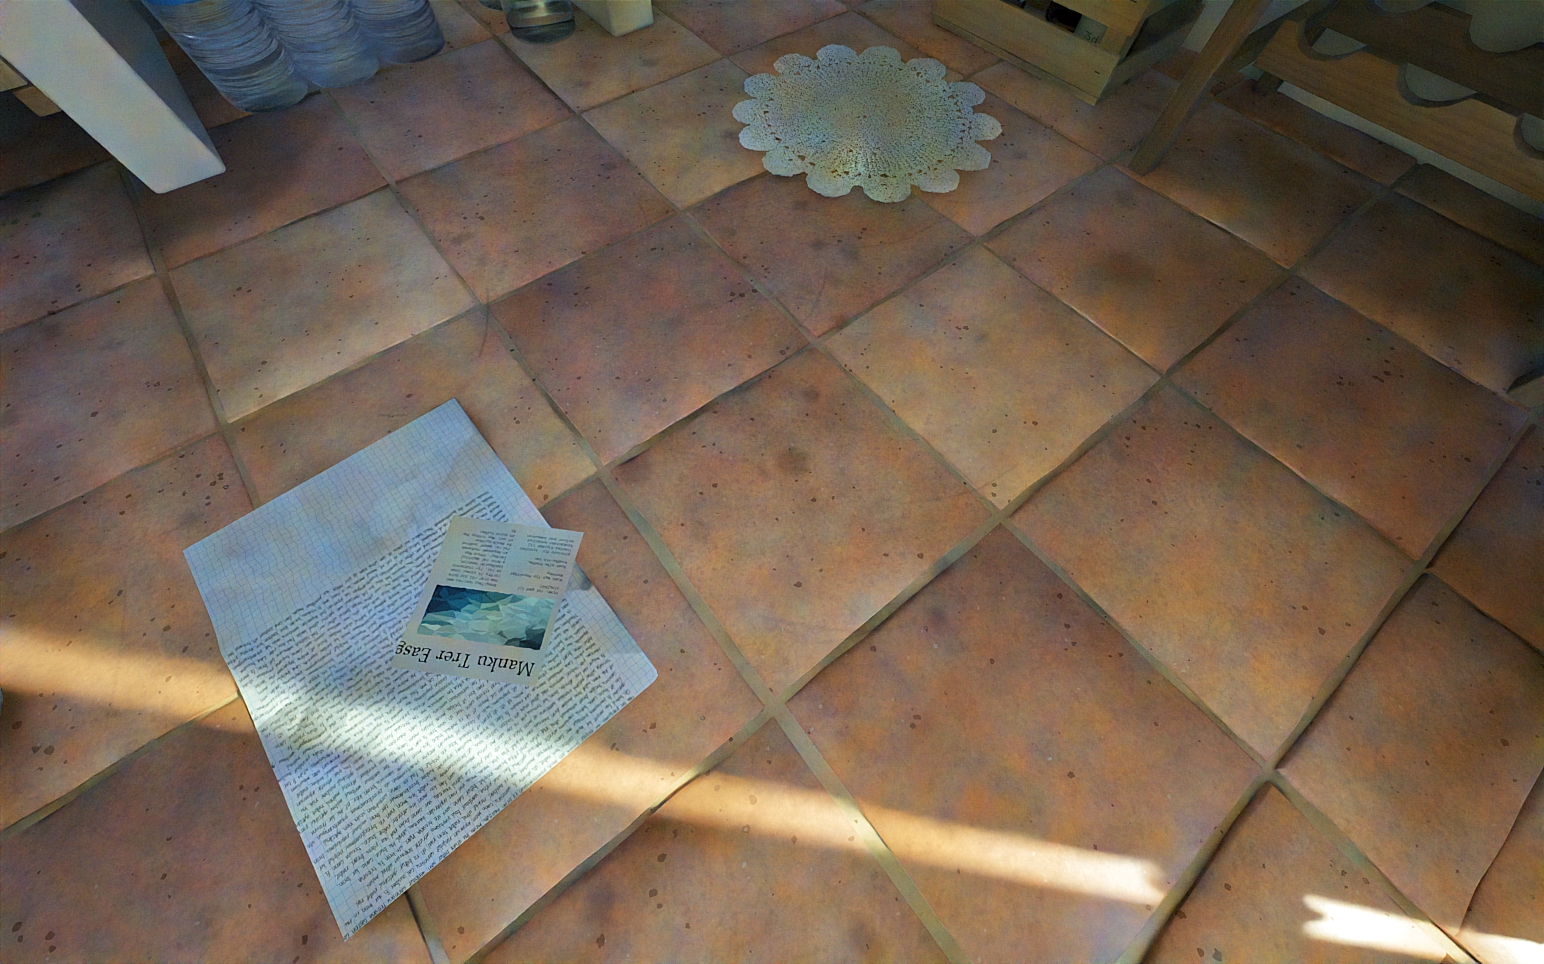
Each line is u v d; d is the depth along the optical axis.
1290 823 0.306
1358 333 0.476
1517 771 0.321
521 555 0.365
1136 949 0.283
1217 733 0.326
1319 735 0.327
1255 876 0.294
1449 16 0.501
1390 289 0.502
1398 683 0.342
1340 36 0.591
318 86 0.625
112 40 0.460
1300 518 0.394
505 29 0.684
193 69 0.628
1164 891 0.291
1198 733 0.326
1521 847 0.303
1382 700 0.338
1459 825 0.308
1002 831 0.303
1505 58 0.490
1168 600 0.364
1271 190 0.566
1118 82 0.626
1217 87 0.652
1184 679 0.343
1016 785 0.313
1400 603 0.368
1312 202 0.557
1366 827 0.306
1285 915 0.287
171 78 0.577
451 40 0.667
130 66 0.460
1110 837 0.302
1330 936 0.283
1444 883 0.295
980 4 0.653
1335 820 0.309
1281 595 0.367
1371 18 0.537
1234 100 0.640
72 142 0.563
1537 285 0.507
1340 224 0.549
